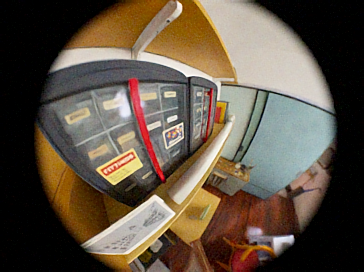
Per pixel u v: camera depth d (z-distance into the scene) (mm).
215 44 147
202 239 691
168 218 149
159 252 309
